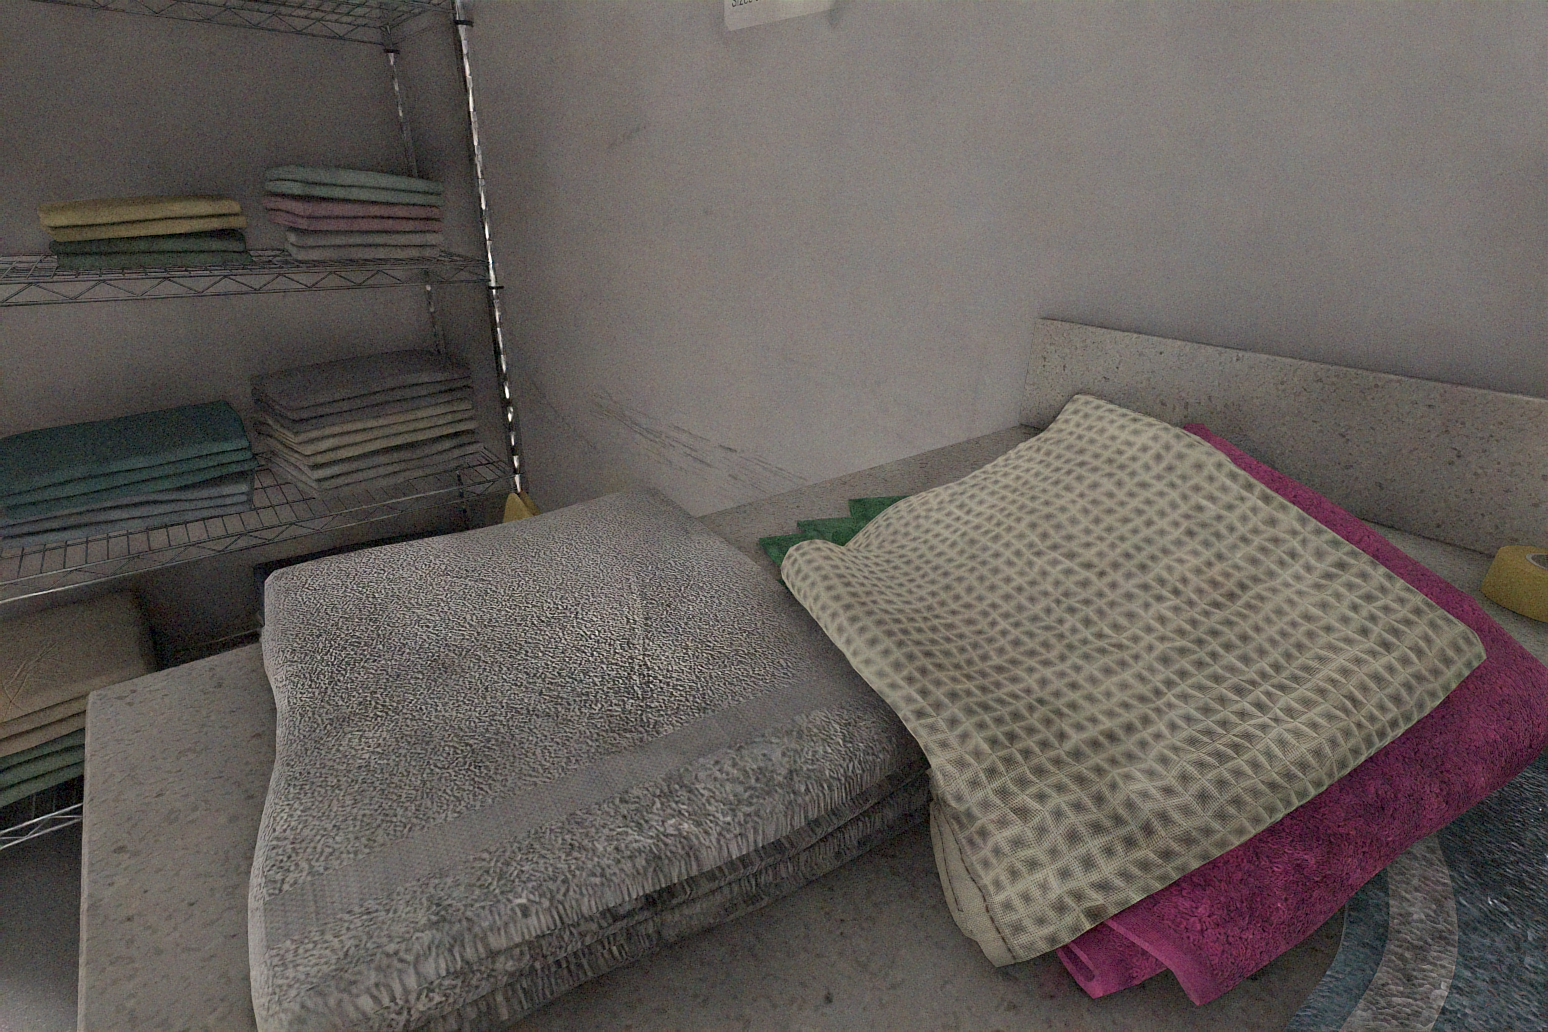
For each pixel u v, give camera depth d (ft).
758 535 1.533
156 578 5.065
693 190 3.423
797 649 0.891
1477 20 1.407
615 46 3.622
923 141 2.411
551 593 0.981
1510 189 1.428
